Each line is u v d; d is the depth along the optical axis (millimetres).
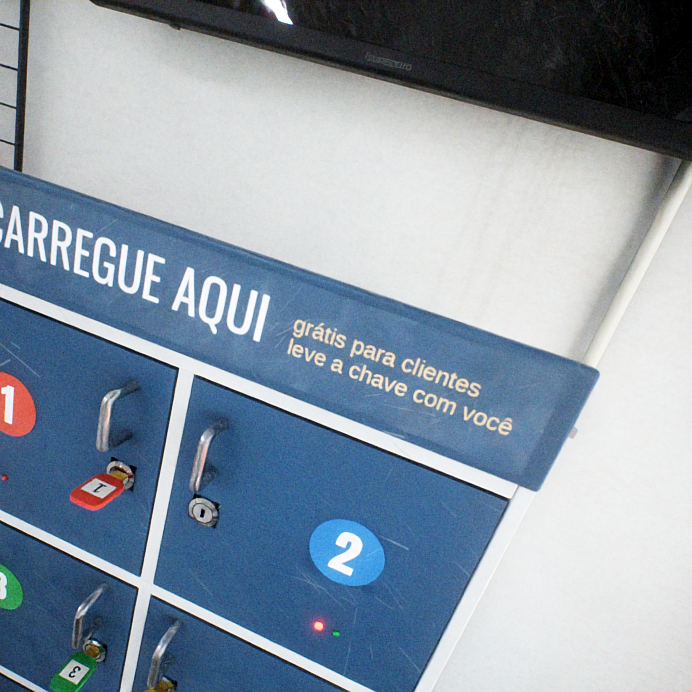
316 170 497
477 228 470
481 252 475
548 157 437
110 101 536
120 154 551
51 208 262
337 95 471
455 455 238
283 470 272
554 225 451
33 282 279
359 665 297
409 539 262
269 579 297
